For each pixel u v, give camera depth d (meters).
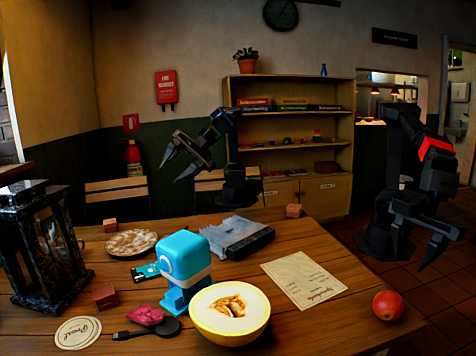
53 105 1.263
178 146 0.687
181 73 2.078
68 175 1.426
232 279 0.651
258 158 2.391
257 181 1.301
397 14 2.158
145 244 0.836
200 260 0.531
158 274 0.673
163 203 2.388
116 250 0.794
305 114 2.333
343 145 2.334
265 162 2.412
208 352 0.427
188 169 0.662
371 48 2.237
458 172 3.698
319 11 2.064
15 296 0.530
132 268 0.700
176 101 2.105
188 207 2.437
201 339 0.459
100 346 0.434
